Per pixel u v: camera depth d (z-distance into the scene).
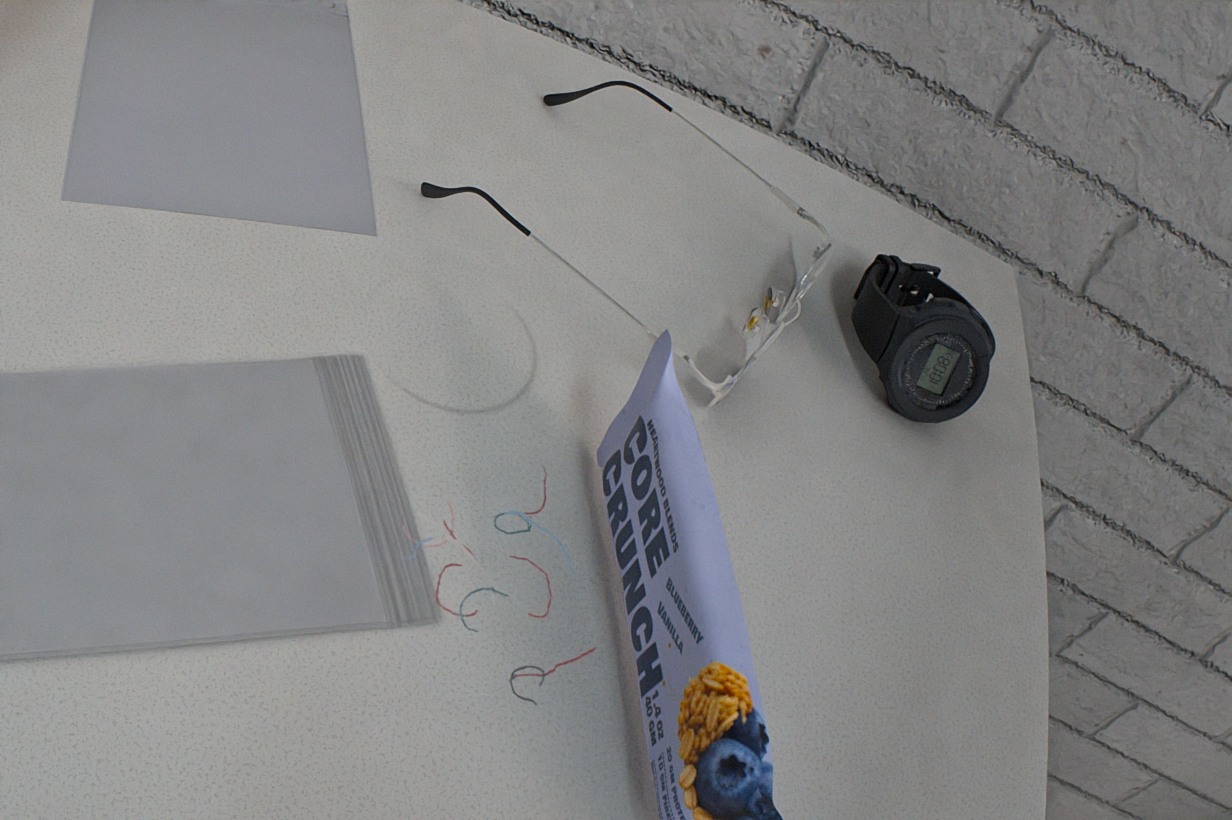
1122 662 0.605
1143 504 0.526
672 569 0.290
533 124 0.476
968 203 0.493
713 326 0.407
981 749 0.297
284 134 0.459
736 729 0.249
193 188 0.436
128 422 0.369
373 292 0.408
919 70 0.465
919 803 0.287
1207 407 0.460
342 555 0.342
